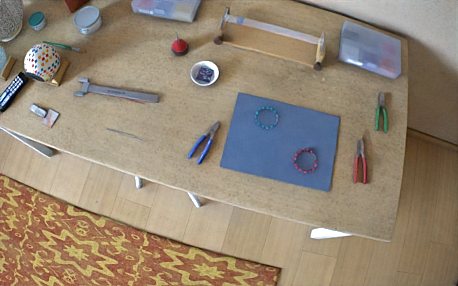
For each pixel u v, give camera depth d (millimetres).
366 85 954
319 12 1044
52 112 950
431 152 1646
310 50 982
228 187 871
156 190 1636
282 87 957
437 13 852
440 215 1526
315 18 1036
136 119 938
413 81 1249
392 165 872
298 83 960
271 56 990
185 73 979
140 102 952
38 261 1516
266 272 1487
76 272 1501
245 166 883
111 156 906
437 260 1444
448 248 1459
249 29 1010
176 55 998
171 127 927
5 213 1599
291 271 1489
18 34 1066
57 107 960
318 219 835
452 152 1639
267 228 1562
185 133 921
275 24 1029
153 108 947
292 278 1478
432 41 982
